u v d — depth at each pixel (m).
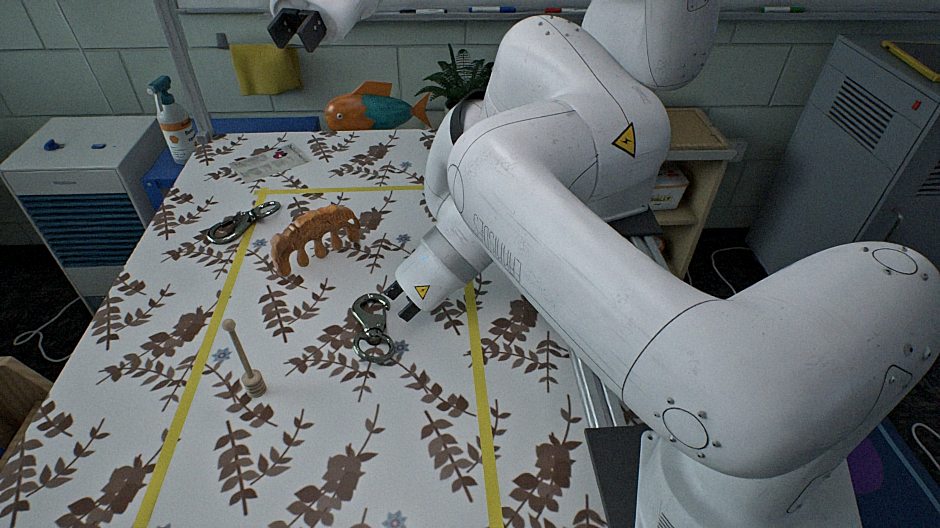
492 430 0.553
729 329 0.227
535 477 0.516
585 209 0.282
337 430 0.551
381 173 0.910
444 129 0.537
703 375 0.225
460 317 0.669
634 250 0.261
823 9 1.556
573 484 0.511
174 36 0.867
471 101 0.534
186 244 0.767
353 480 0.512
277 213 0.824
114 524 0.478
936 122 1.250
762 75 1.699
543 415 0.567
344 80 1.639
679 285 0.245
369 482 0.510
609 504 0.460
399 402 0.576
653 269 0.251
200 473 0.515
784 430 0.215
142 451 0.530
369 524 0.481
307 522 0.482
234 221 0.784
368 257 0.750
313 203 0.844
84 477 0.510
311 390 0.586
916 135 1.295
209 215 0.818
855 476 1.454
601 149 0.355
